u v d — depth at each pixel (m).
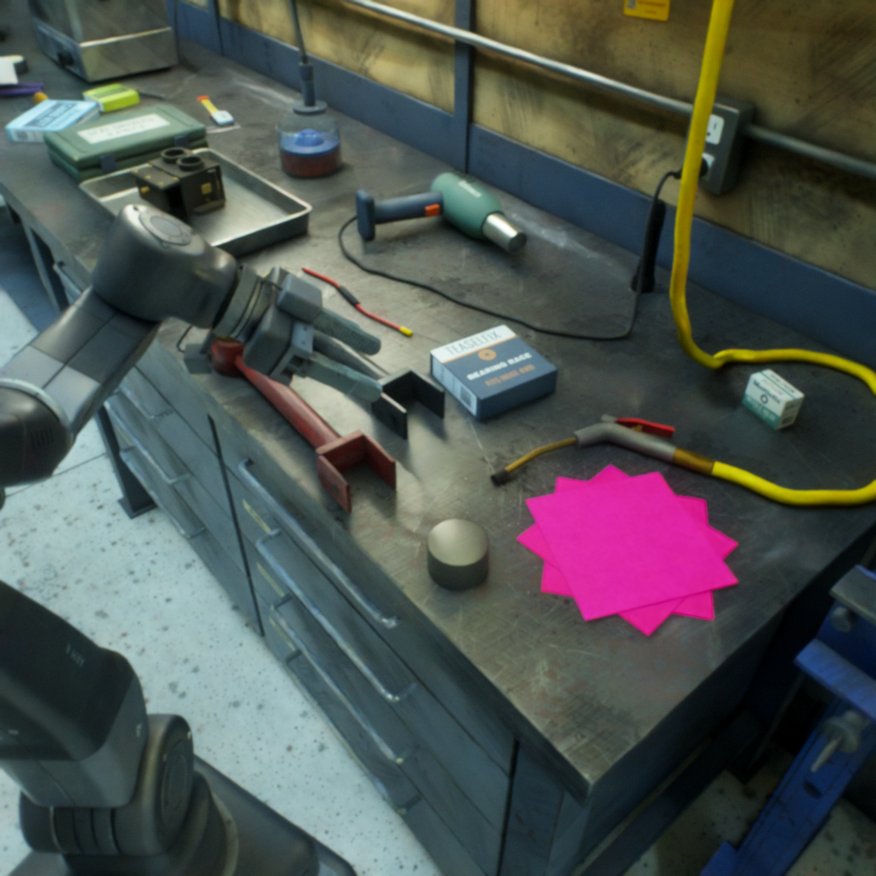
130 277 0.656
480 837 1.007
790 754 1.597
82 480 2.182
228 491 1.281
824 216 1.042
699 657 0.729
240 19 1.999
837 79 0.959
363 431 0.968
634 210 1.272
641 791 1.278
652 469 0.919
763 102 1.042
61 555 1.979
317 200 1.461
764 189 1.092
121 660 0.624
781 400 0.949
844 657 0.791
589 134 1.289
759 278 1.147
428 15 1.464
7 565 1.954
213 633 1.807
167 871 0.726
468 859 1.089
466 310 1.177
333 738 1.617
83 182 1.420
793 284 1.109
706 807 1.516
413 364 1.073
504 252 1.314
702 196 1.173
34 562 1.962
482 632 0.748
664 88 1.147
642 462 0.928
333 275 1.253
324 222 1.393
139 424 1.599
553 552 0.818
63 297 1.664
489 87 1.420
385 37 1.587
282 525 1.110
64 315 0.630
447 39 1.452
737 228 1.150
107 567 1.951
